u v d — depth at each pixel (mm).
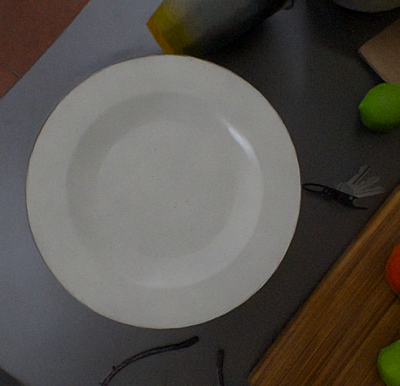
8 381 399
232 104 364
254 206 358
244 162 365
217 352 402
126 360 397
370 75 434
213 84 366
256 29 439
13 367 401
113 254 356
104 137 368
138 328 405
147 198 364
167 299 345
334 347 382
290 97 431
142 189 365
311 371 380
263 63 435
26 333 404
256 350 403
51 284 409
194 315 342
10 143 425
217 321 406
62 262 347
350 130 428
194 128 372
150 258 358
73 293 344
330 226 416
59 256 348
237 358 402
